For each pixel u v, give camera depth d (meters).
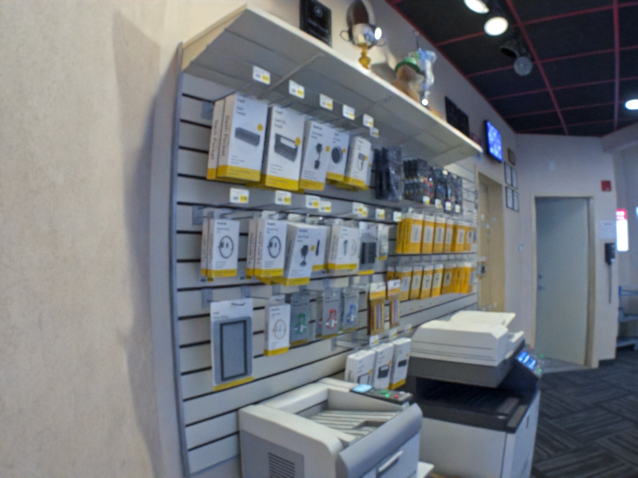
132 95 0.809
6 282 0.386
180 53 1.027
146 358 0.911
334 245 1.273
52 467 0.432
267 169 1.028
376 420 1.106
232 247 1.004
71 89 0.530
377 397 1.207
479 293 3.007
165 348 0.998
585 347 4.423
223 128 0.958
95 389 0.611
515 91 3.212
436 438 1.625
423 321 2.162
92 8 0.558
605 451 2.306
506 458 1.420
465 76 2.982
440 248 1.924
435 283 2.070
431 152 2.085
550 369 4.423
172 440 0.988
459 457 1.551
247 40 0.967
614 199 4.287
